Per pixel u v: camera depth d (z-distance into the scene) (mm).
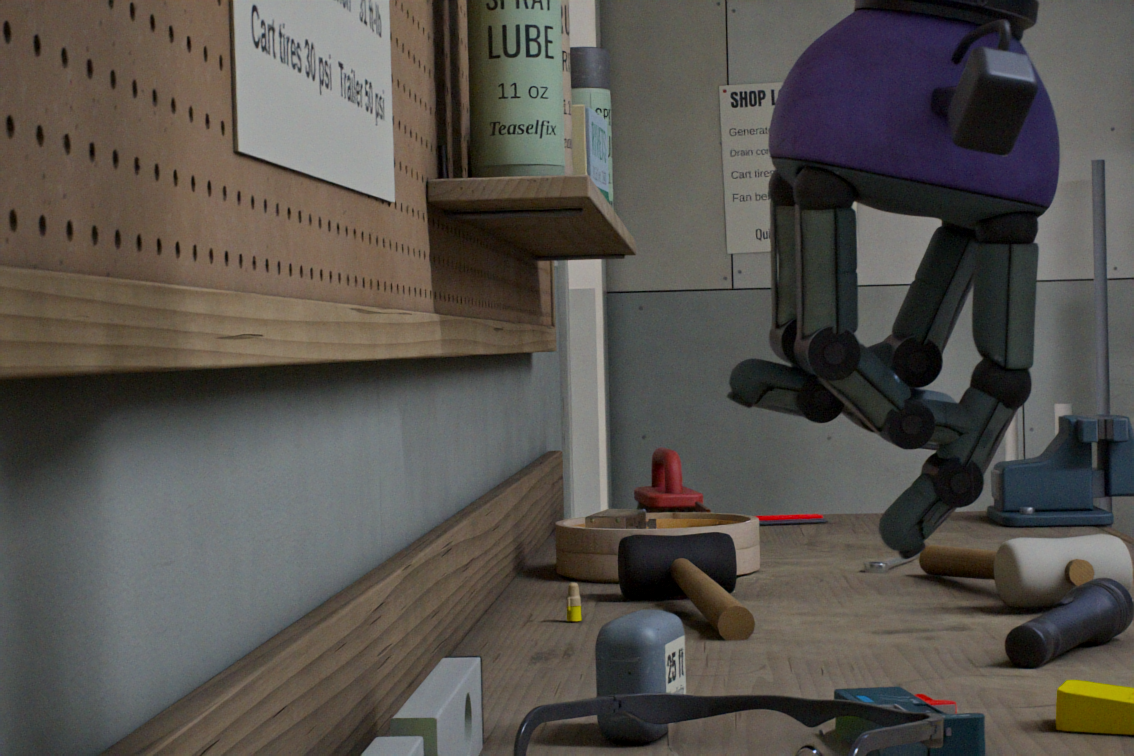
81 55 642
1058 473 2527
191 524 877
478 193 1421
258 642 1000
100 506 747
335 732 1079
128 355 671
